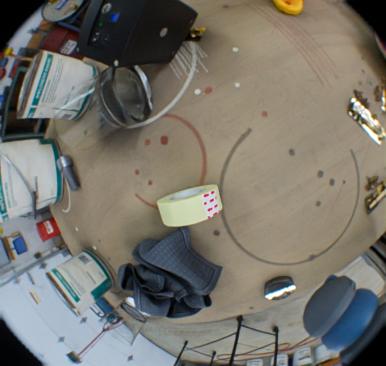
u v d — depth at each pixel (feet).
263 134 0.449
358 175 0.350
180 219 0.383
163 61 0.437
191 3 0.382
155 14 0.211
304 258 0.469
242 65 0.417
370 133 0.293
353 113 0.313
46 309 2.927
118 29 0.213
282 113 0.415
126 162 0.625
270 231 0.497
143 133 0.575
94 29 0.216
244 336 3.696
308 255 0.462
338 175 0.385
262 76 0.406
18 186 0.482
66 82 0.429
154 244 0.560
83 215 0.821
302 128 0.403
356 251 0.380
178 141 0.538
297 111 0.397
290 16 0.280
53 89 0.387
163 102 0.527
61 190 0.846
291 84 0.381
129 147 0.607
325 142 0.384
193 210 0.378
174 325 4.583
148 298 0.505
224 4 0.348
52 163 0.734
